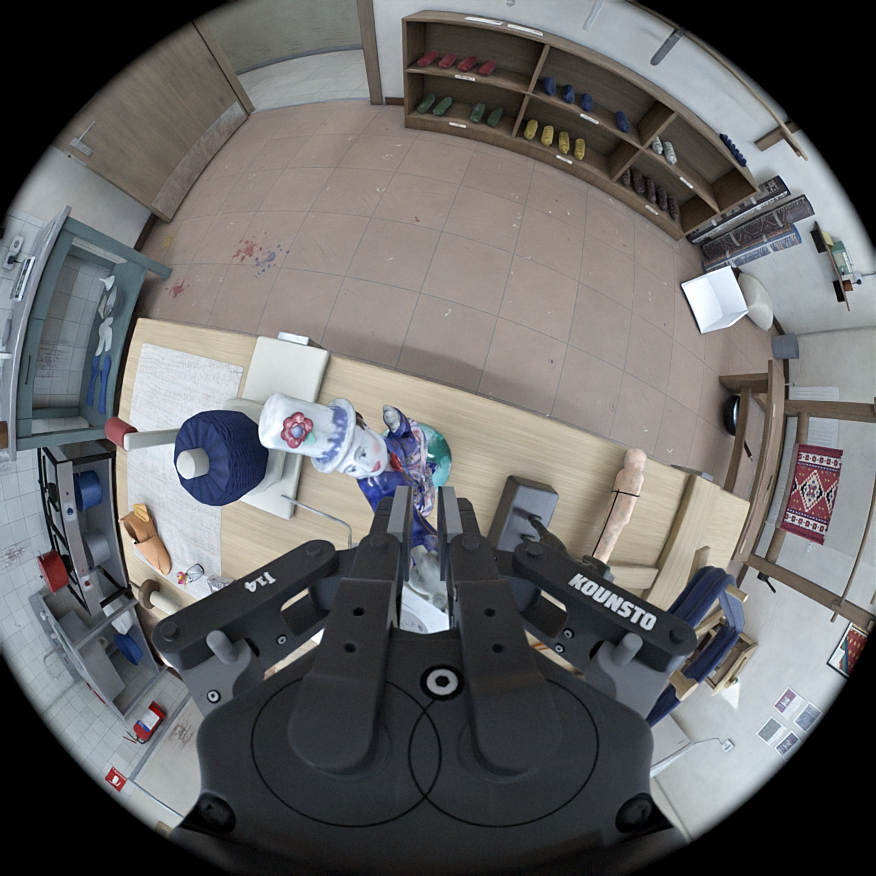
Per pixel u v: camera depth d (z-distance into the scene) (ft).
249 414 0.770
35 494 1.447
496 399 3.628
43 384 1.574
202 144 2.301
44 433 1.311
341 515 1.084
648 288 3.549
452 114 2.804
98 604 2.107
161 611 1.108
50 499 1.542
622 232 3.438
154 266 2.709
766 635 2.345
